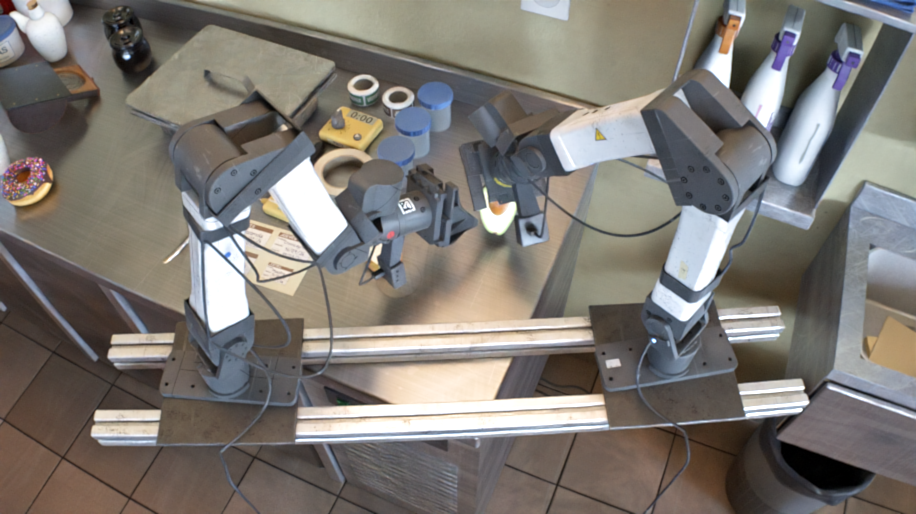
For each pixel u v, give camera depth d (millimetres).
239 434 904
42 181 1203
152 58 1456
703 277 777
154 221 1189
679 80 683
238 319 834
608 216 1472
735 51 1045
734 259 1409
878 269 1139
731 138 657
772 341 1561
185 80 1280
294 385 946
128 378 1945
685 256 774
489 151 1013
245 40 1343
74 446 1820
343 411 941
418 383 1008
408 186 1020
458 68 1303
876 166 1084
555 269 1211
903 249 1100
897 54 778
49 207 1213
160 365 1013
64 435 1839
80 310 1466
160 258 1142
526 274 1116
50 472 1773
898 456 1055
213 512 1724
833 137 1011
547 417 933
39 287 1484
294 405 939
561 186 1223
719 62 944
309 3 1342
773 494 1489
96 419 931
